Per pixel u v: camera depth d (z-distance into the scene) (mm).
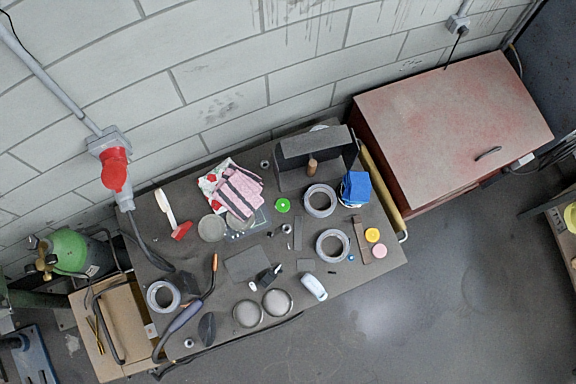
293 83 1238
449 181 1341
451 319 2088
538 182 2308
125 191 1006
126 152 1088
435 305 2111
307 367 2023
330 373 2015
